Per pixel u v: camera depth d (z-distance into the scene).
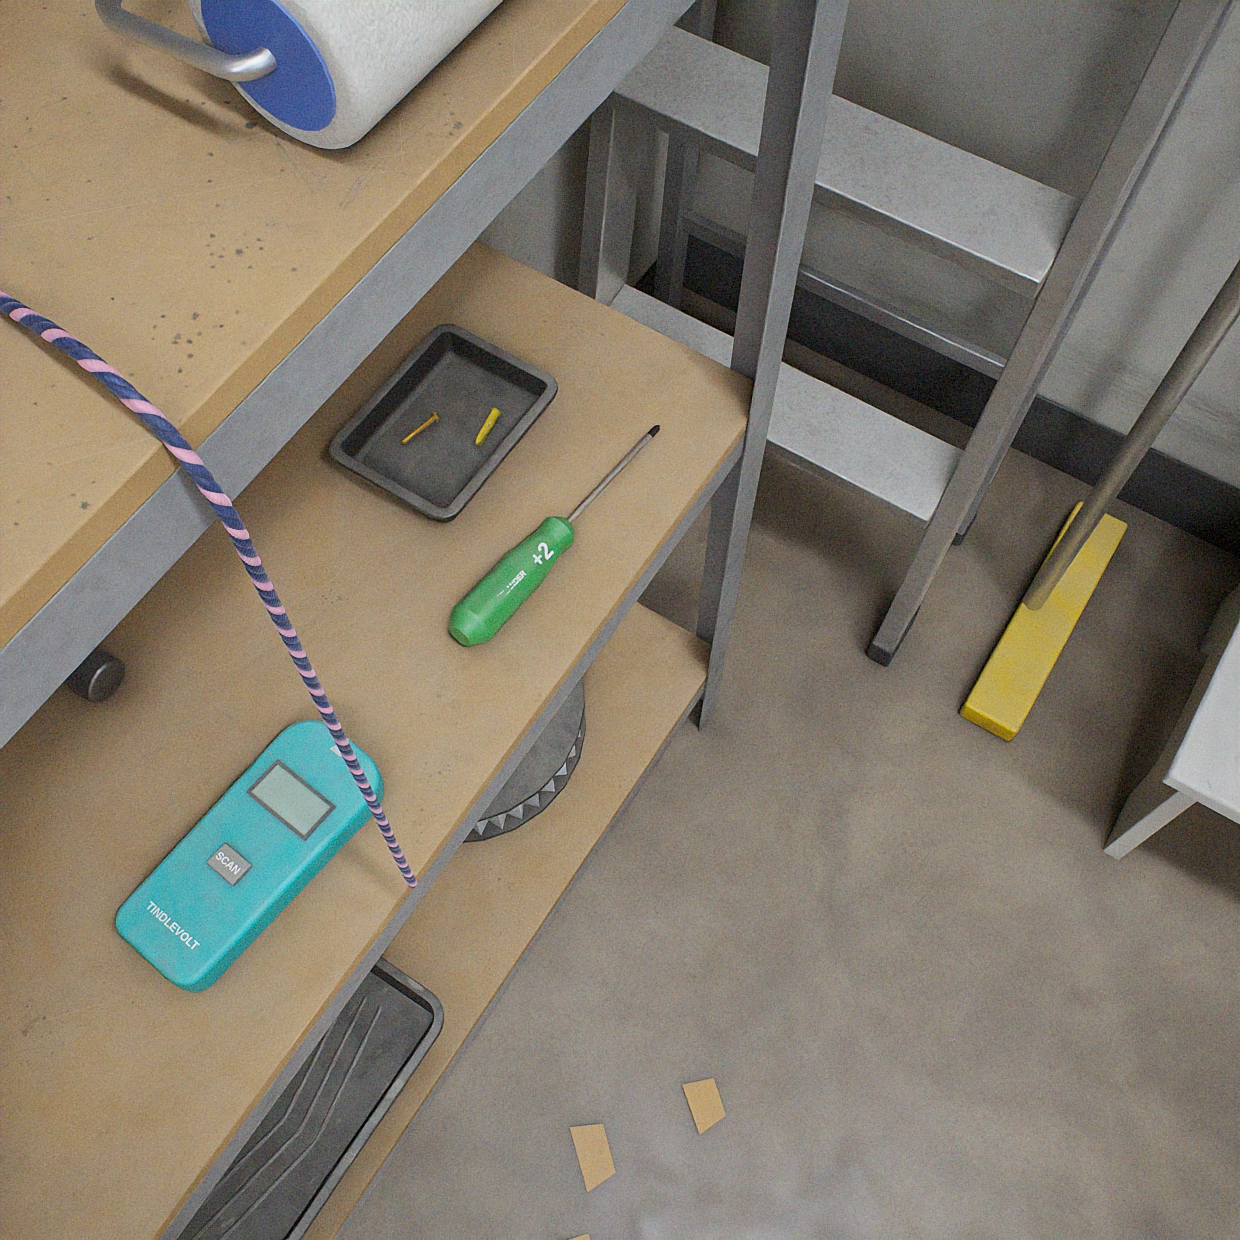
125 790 0.686
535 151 0.386
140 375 0.307
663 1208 1.086
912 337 1.210
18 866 0.667
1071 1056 1.145
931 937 1.194
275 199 0.335
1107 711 1.302
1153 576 1.377
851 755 1.279
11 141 0.344
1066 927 1.199
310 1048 0.655
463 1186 1.094
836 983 1.174
